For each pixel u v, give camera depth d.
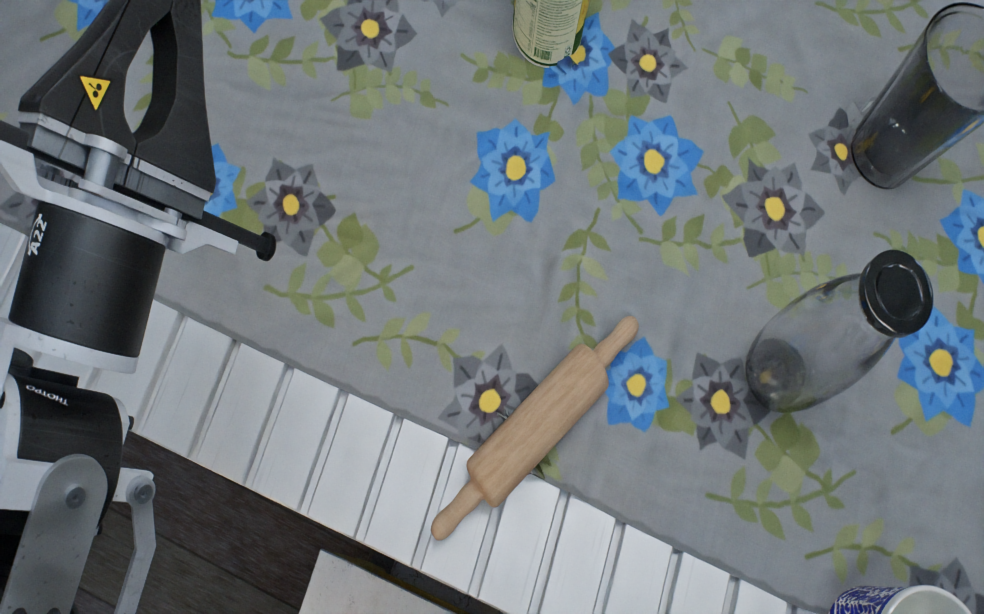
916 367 0.703
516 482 0.631
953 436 0.690
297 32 0.751
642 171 0.735
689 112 0.753
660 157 0.740
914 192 0.745
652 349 0.688
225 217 0.703
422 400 0.673
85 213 0.324
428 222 0.712
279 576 1.308
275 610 1.295
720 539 0.658
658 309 0.699
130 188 0.348
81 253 0.323
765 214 0.731
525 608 0.638
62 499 0.317
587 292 0.704
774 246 0.724
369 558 1.320
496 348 0.687
